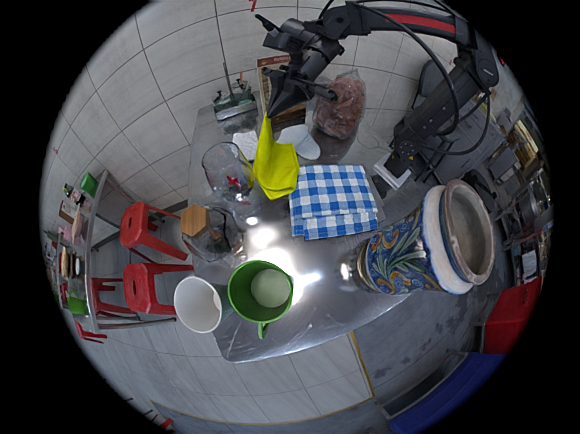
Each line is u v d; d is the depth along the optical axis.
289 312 0.253
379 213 0.329
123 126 0.376
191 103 0.512
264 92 0.364
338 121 0.382
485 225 0.101
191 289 0.194
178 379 0.513
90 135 0.239
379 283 0.217
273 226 0.321
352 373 0.656
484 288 0.768
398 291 0.193
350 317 0.247
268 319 0.169
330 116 0.388
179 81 0.389
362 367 0.672
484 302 0.692
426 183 1.303
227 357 0.204
